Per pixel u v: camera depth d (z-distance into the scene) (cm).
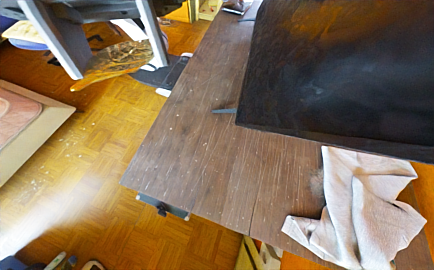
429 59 6.3
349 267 24.4
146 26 8.0
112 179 90.3
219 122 37.3
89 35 157.9
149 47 10.8
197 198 29.5
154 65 98.7
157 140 35.4
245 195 29.7
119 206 83.6
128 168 32.5
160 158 33.4
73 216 81.7
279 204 28.8
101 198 85.6
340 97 9.7
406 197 29.0
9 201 85.6
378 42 8.5
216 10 158.2
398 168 31.3
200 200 29.4
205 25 162.9
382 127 7.0
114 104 116.0
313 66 13.3
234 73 45.0
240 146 34.4
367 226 25.1
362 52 9.2
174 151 34.1
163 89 101.4
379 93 7.6
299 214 28.0
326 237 25.5
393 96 7.0
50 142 102.1
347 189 28.9
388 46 7.9
